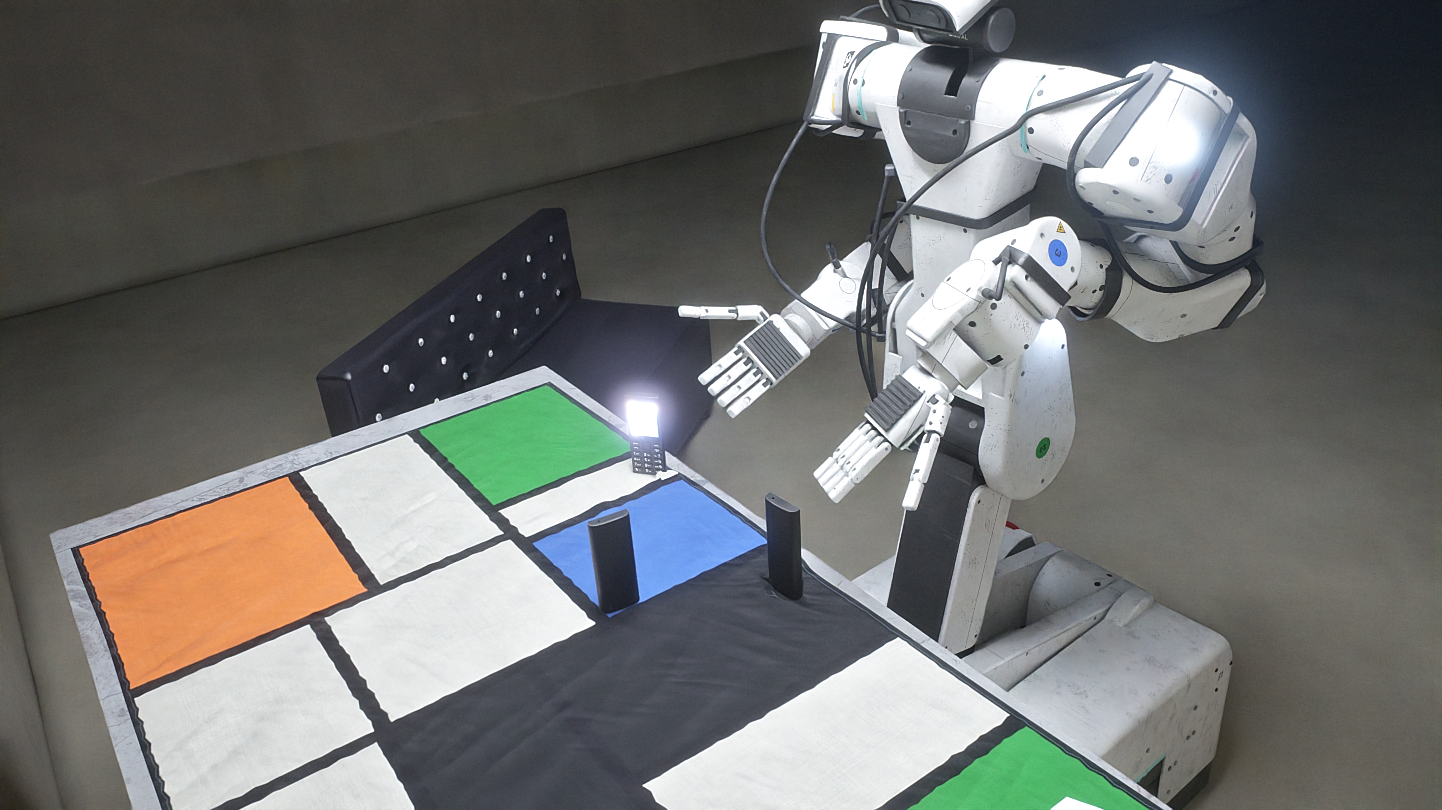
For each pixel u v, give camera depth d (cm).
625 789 101.5
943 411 114.4
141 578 136.1
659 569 130.9
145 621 128.4
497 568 133.1
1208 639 170.2
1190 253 127.5
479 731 109.3
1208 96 109.6
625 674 115.2
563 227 305.8
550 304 300.9
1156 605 177.9
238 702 115.3
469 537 139.4
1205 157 116.3
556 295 306.6
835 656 115.5
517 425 164.7
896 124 130.3
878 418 120.3
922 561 155.3
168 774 106.9
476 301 265.5
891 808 97.7
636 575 124.0
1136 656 167.8
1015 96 116.5
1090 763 100.8
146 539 143.8
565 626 122.7
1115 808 96.2
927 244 135.5
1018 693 162.5
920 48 129.5
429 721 110.9
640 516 141.1
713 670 114.8
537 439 160.6
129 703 116.2
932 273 137.2
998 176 122.8
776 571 124.1
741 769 102.7
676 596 126.1
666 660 116.7
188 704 115.5
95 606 131.6
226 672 119.6
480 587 130.0
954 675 111.9
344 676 117.7
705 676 114.1
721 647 117.9
